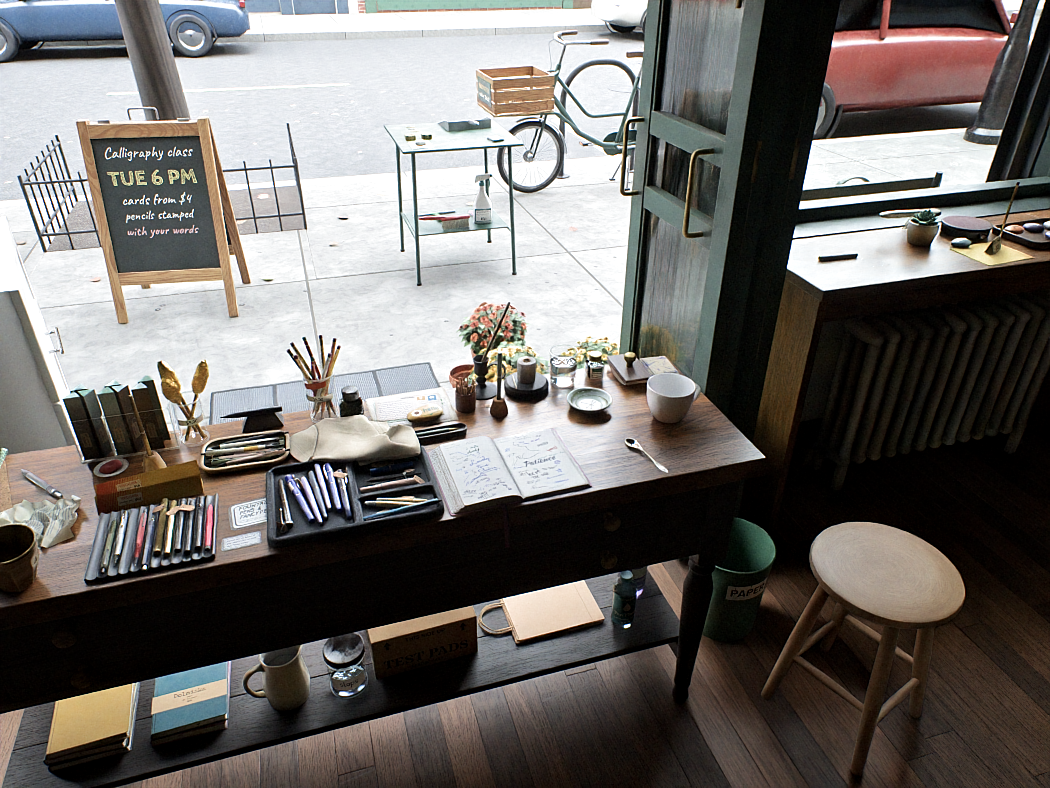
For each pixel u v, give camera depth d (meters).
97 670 1.295
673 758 1.763
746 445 1.517
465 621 1.720
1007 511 2.524
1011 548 2.372
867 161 6.407
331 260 4.437
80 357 3.415
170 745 1.581
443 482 1.403
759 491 2.413
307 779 1.718
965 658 2.013
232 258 4.460
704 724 1.839
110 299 3.952
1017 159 2.867
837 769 1.744
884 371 2.390
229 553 1.249
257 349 3.489
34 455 1.481
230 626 1.333
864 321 2.424
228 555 1.245
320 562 1.272
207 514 1.311
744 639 2.062
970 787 1.711
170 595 1.214
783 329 2.161
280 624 1.364
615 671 1.969
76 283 4.129
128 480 1.376
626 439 1.525
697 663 1.992
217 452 1.458
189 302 3.928
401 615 1.442
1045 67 2.697
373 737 1.807
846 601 1.570
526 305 3.913
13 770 1.536
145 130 3.459
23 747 1.579
